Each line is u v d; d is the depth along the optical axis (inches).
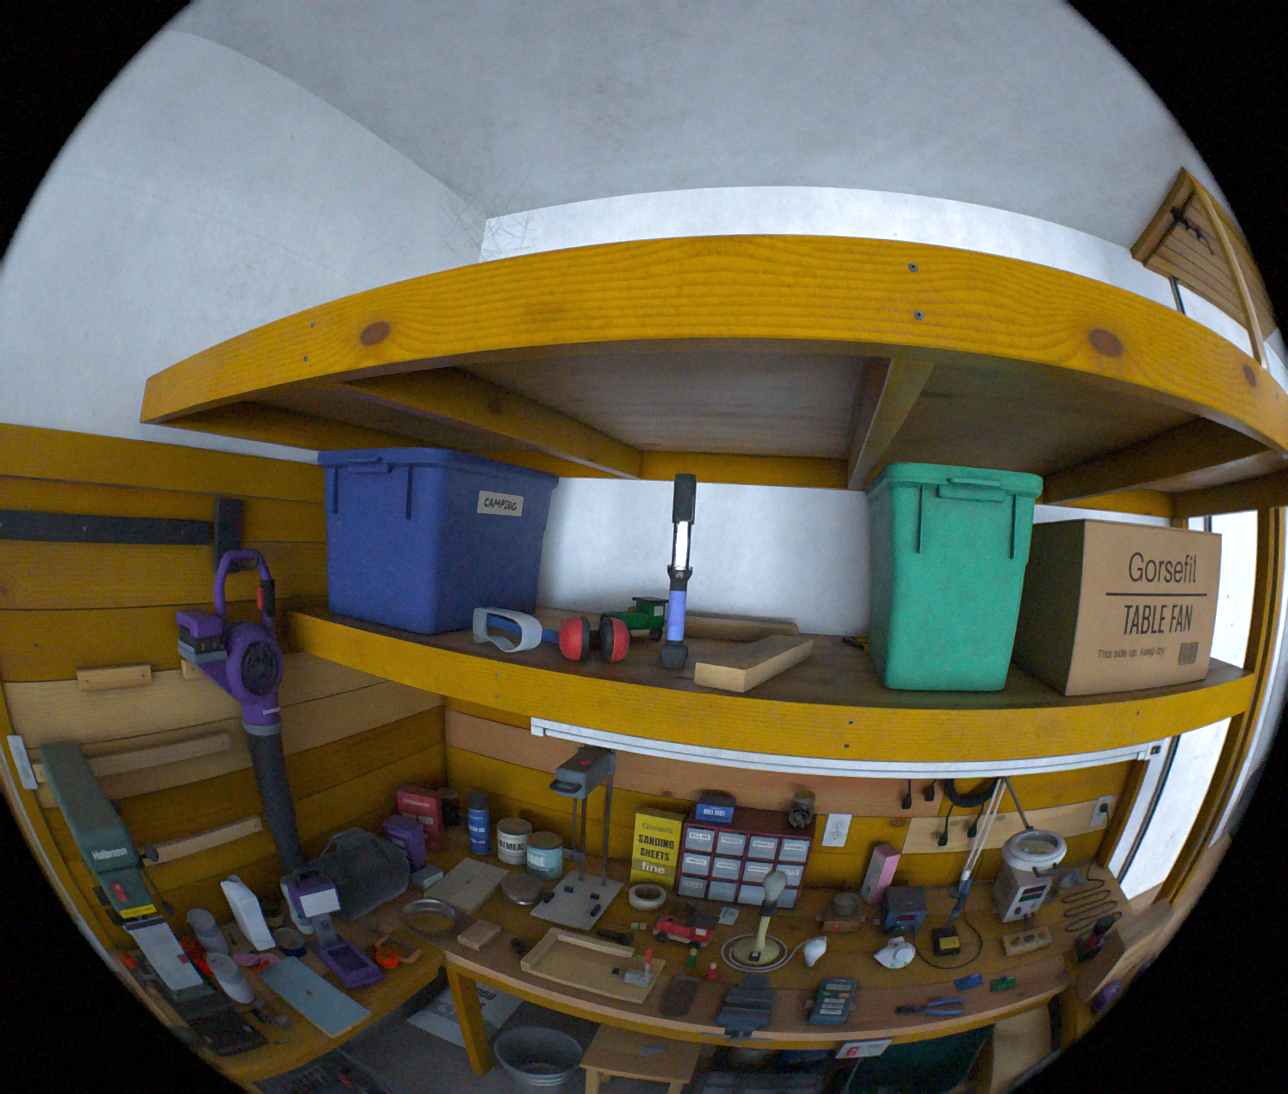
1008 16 17.19
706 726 34.86
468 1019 44.71
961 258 13.70
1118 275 45.37
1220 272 26.26
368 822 57.28
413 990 37.09
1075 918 32.09
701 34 35.17
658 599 52.45
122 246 23.74
